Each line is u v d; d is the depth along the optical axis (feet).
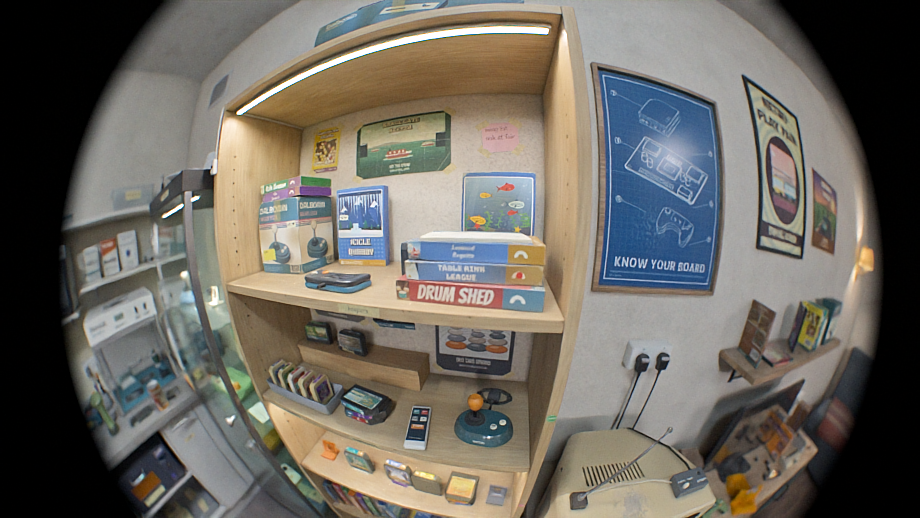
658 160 1.553
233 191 1.252
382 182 1.866
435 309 1.055
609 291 1.846
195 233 2.684
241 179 1.305
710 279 1.679
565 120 0.909
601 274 1.869
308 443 1.993
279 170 1.695
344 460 1.994
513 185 1.532
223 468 1.837
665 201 1.625
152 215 1.098
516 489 1.578
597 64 1.393
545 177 1.642
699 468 0.845
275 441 2.398
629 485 1.016
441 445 1.400
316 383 1.545
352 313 1.096
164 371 1.649
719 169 1.415
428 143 1.737
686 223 1.625
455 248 1.083
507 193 1.553
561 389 1.013
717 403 1.945
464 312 1.030
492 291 1.050
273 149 1.561
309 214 1.576
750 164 1.286
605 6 1.188
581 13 1.278
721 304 1.706
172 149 1.918
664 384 2.007
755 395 1.801
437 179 1.800
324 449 2.070
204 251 2.703
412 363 1.991
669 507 0.725
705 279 1.691
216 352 1.227
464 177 1.584
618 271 1.839
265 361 1.639
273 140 1.531
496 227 1.620
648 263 1.776
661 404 2.067
